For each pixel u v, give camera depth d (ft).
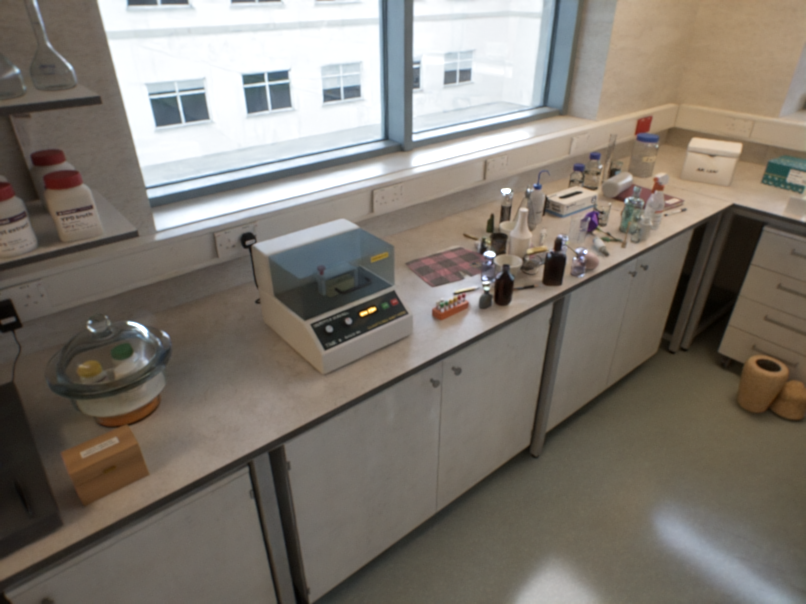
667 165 10.207
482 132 8.763
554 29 9.446
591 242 7.248
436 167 7.244
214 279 6.012
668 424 8.498
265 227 5.940
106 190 4.951
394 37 7.164
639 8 8.997
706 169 9.213
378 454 5.413
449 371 5.627
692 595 6.150
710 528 6.897
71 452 3.624
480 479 7.117
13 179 4.471
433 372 5.450
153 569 4.089
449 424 6.054
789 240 8.196
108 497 3.695
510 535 6.807
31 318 4.801
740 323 9.172
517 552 6.606
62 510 3.605
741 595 6.151
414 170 7.131
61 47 4.323
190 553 4.267
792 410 8.468
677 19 9.863
